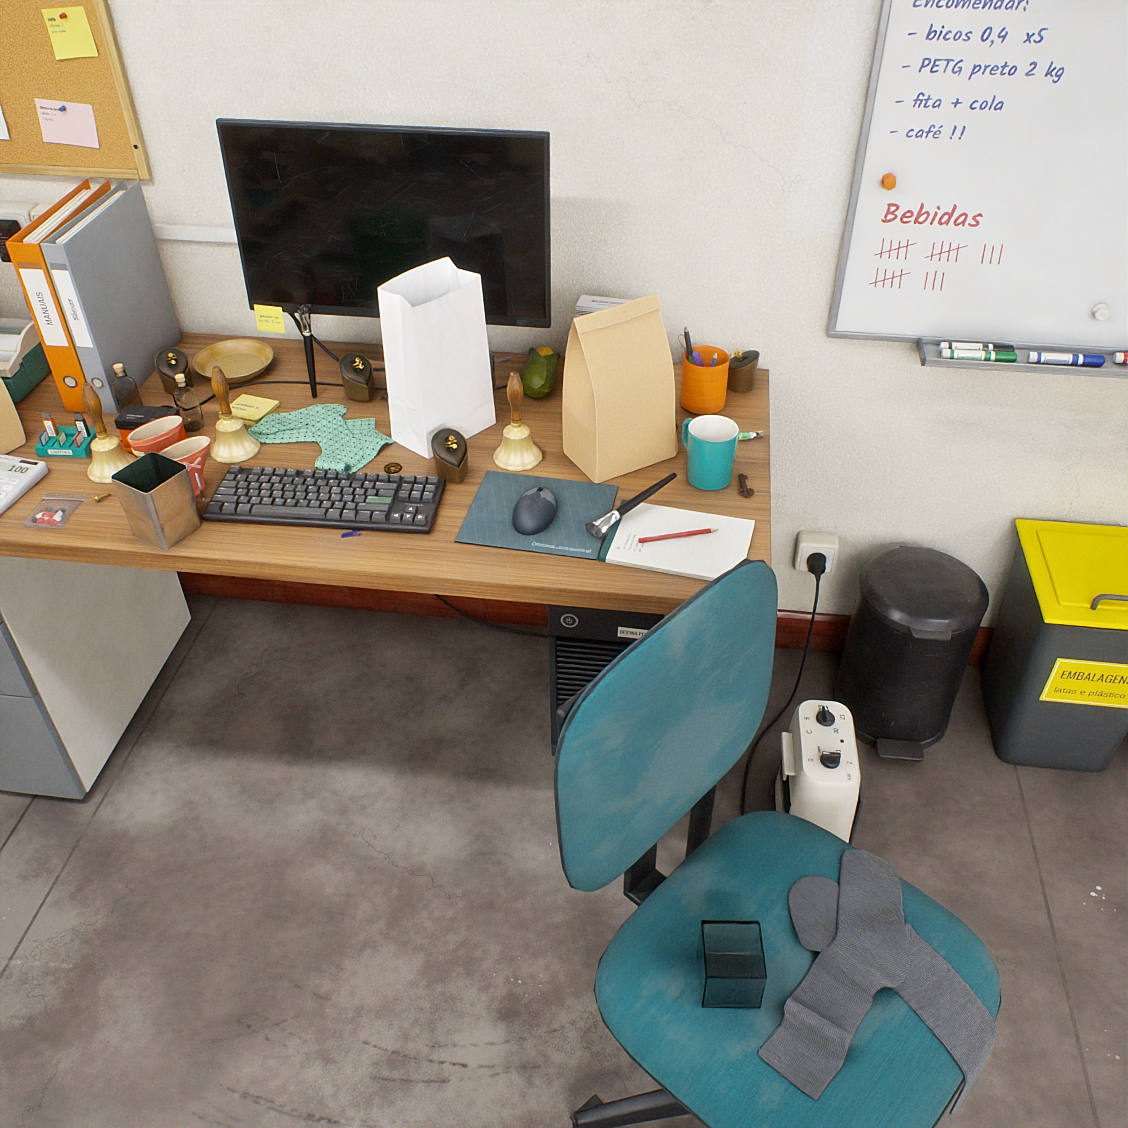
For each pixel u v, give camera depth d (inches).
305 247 71.16
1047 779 86.48
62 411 75.21
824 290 75.99
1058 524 84.36
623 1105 63.28
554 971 74.01
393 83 70.79
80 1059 69.51
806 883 59.48
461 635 99.62
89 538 64.26
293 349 81.84
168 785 86.46
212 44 70.75
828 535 89.18
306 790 86.01
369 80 70.88
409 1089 67.94
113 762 88.31
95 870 80.40
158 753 89.01
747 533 63.78
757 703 57.07
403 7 67.69
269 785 86.41
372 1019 71.46
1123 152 66.79
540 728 90.88
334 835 82.69
